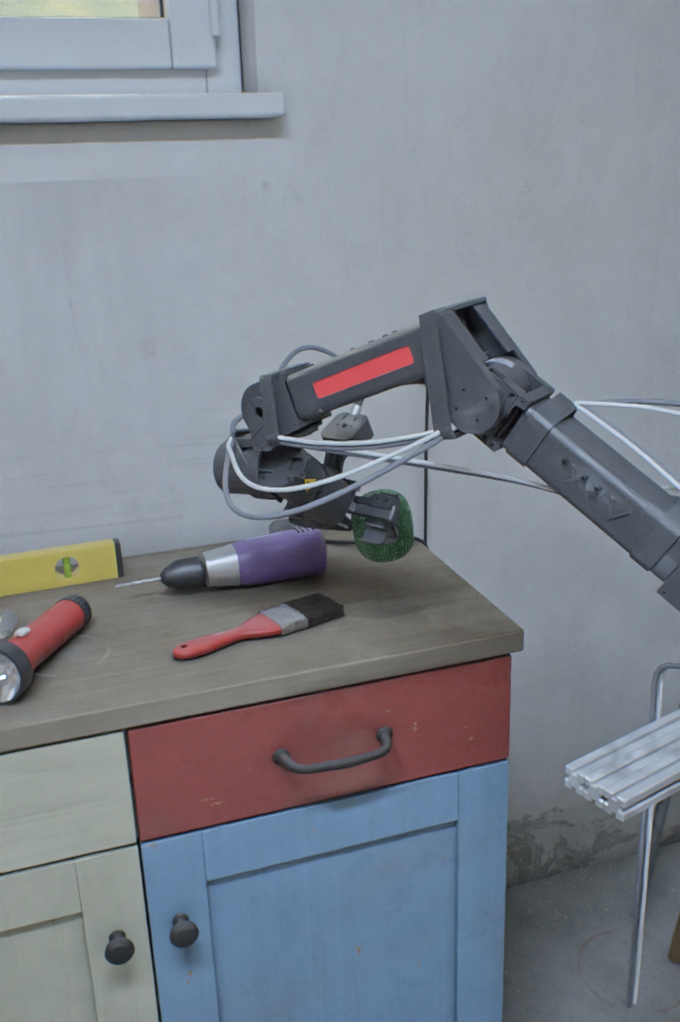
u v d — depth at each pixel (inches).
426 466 37.79
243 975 48.81
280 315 56.85
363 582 53.25
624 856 79.03
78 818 42.94
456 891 51.43
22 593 53.37
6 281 51.68
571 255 61.54
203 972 47.59
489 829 50.60
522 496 65.75
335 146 54.94
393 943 51.29
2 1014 45.10
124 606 51.33
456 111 56.50
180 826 44.70
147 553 58.65
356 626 48.21
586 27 57.43
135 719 42.20
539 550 67.49
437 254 58.74
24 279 51.93
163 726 42.90
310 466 41.87
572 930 71.66
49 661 45.80
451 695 47.28
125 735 43.50
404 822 48.72
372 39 53.83
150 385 55.70
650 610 72.20
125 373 55.06
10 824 42.00
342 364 38.08
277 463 42.03
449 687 47.10
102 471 56.31
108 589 53.50
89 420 55.21
